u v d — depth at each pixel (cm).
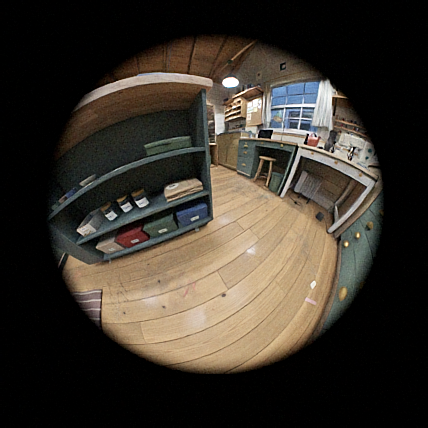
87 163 15.6
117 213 30.9
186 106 27.3
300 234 53.3
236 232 63.8
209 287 34.8
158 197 44.4
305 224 60.2
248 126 138.5
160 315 19.3
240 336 12.8
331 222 52.9
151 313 18.8
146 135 29.6
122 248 37.0
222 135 170.0
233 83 74.7
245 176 154.6
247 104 108.4
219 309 25.2
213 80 94.8
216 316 22.3
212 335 14.2
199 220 61.5
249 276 38.0
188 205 57.4
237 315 21.9
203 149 31.6
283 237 54.8
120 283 25.8
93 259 21.4
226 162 201.6
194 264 45.6
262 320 17.4
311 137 45.3
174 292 31.1
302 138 68.8
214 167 215.4
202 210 56.5
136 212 34.4
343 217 30.4
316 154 42.8
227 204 91.7
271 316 17.8
